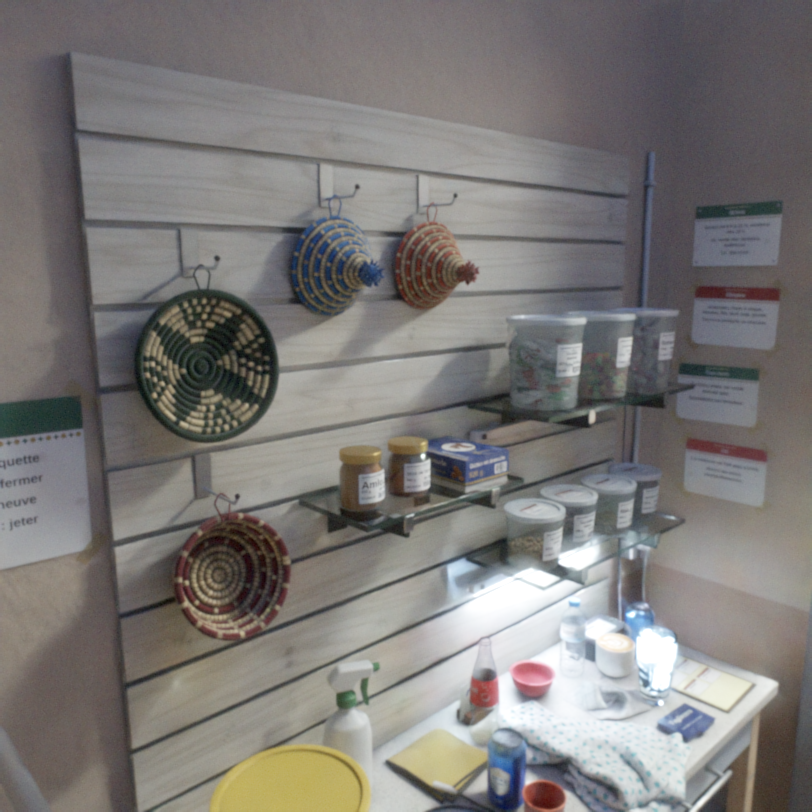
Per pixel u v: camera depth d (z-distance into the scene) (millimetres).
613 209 1668
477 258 1383
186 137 969
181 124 963
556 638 1752
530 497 1603
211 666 1107
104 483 974
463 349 1407
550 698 1536
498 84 1385
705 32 1766
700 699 1522
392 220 1229
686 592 2003
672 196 1877
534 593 1663
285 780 1027
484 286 1407
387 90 1209
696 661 1670
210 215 1007
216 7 993
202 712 1108
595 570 1831
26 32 845
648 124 1756
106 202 912
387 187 1212
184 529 1048
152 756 1060
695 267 1863
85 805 1021
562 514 1383
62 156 889
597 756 1284
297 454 1162
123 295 942
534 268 1504
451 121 1316
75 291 921
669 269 1915
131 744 1037
